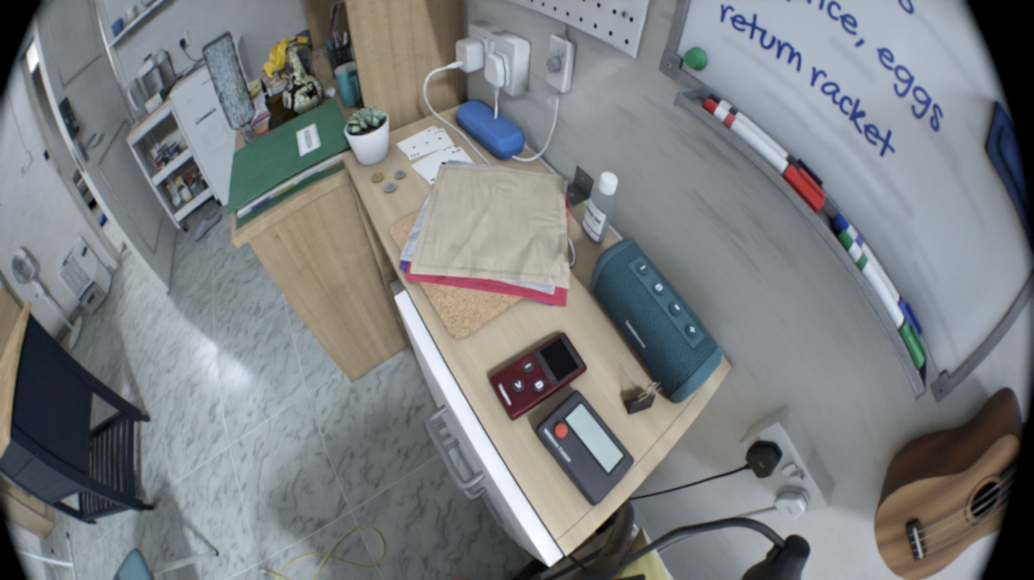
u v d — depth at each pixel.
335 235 0.724
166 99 1.009
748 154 0.218
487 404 0.350
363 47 0.477
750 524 0.198
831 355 0.242
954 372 0.081
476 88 0.654
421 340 0.387
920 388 0.108
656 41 0.289
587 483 0.294
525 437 0.334
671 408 0.352
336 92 0.838
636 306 0.347
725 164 0.292
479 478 0.394
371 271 0.877
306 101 0.730
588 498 0.291
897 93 0.089
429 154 0.563
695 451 0.521
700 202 0.343
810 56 0.152
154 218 1.258
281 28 1.472
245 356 1.181
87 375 0.562
